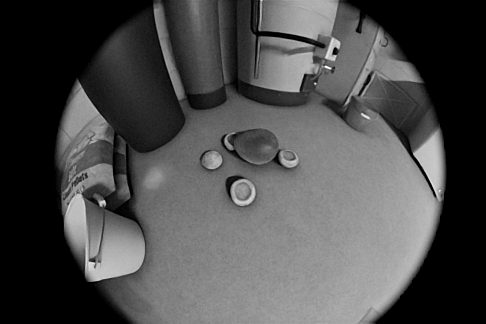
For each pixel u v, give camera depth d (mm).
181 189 338
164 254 237
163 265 221
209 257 247
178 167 380
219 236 276
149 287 177
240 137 332
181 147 428
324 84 688
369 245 242
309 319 151
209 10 192
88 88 102
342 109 668
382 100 723
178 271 219
